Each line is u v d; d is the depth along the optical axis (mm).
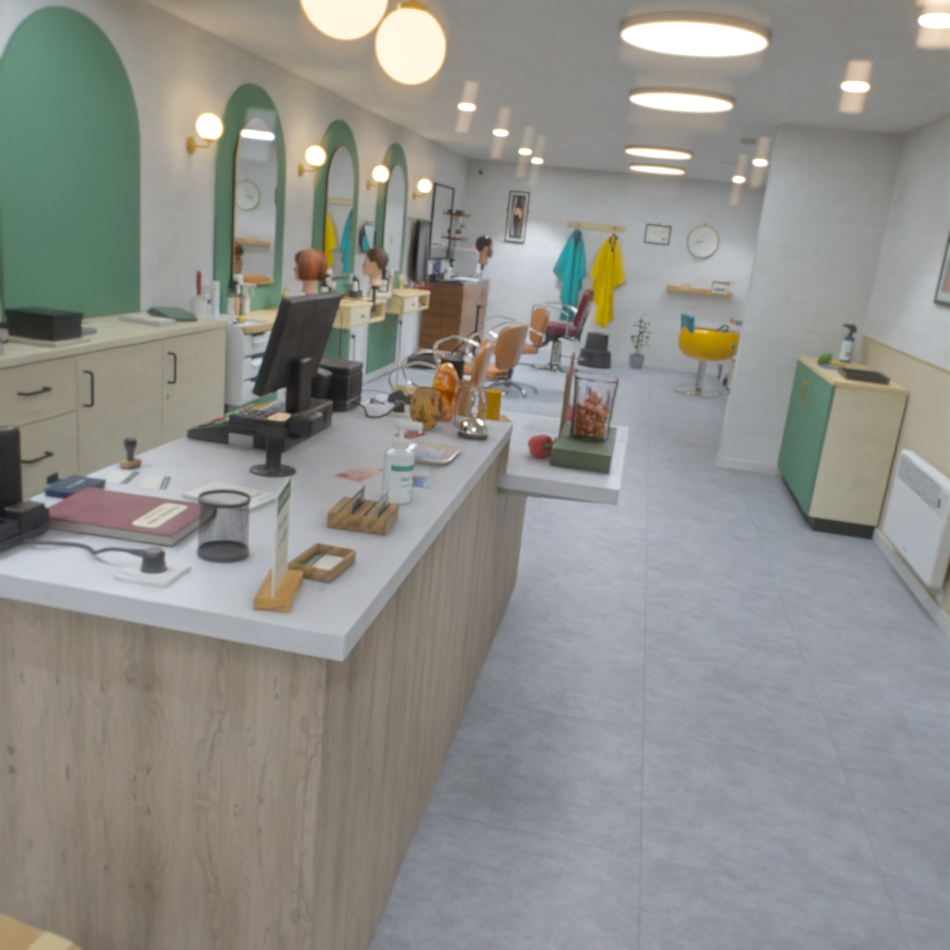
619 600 3734
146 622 1243
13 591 1274
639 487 5526
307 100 5921
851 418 4782
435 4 3537
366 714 1497
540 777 2452
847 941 1964
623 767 2539
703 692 3023
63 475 3229
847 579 4269
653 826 2292
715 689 3052
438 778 2401
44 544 1365
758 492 5701
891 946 1962
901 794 2544
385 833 1803
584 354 10591
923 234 4870
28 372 2959
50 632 1304
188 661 1269
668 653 3289
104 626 1282
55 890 1429
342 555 1443
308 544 1501
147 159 4189
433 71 2186
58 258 3632
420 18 2114
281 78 5481
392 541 1556
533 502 4987
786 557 4497
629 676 3082
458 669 2472
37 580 1261
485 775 2436
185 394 4032
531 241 11096
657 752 2633
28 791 1388
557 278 11148
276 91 5440
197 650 1262
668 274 10880
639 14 3366
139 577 1285
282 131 5563
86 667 1307
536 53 4283
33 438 3034
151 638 1272
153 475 1787
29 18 3267
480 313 10801
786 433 5904
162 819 1350
